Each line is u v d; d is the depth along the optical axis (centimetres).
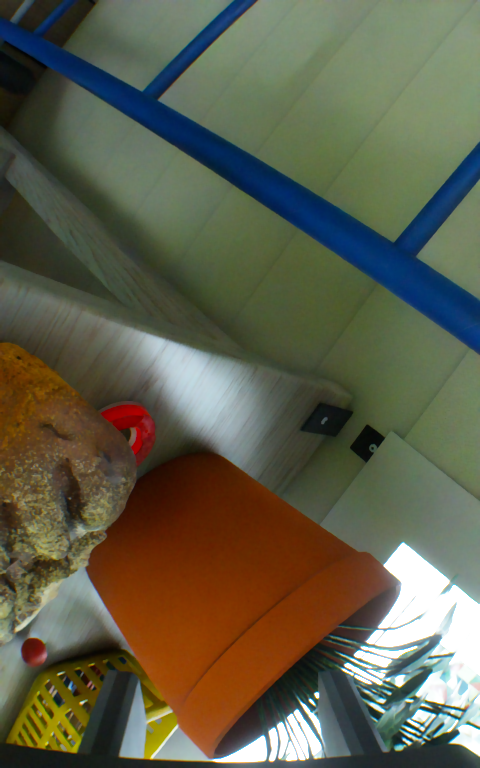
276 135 72.2
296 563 37.5
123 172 81.5
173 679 34.5
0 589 19.9
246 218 71.6
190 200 75.6
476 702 35.0
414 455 58.9
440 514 57.0
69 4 61.7
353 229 37.9
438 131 64.7
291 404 52.2
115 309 32.6
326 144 69.7
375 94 68.7
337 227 38.2
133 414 35.3
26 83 78.8
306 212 39.3
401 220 64.5
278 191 40.4
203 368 40.1
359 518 59.7
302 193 40.0
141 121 48.2
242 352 45.1
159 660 35.3
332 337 65.0
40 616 40.8
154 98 49.5
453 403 58.7
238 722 42.9
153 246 76.4
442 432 58.6
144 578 37.1
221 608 34.8
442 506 57.0
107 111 86.0
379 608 47.0
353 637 48.6
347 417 61.9
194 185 75.8
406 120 66.2
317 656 37.8
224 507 40.3
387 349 62.2
